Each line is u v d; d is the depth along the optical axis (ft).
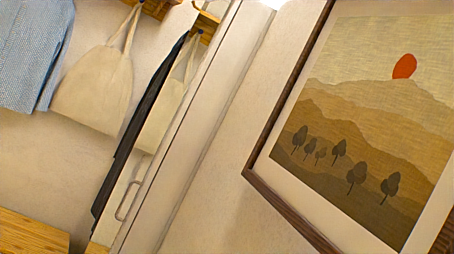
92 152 7.518
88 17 7.062
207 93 4.071
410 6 2.215
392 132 1.961
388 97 2.088
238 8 4.000
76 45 7.097
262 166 2.964
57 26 6.743
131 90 7.311
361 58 2.438
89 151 7.500
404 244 1.625
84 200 7.639
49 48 6.745
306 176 2.442
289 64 3.386
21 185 7.274
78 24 7.039
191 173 4.183
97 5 7.064
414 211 1.652
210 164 3.982
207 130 4.141
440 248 1.434
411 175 1.747
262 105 3.514
